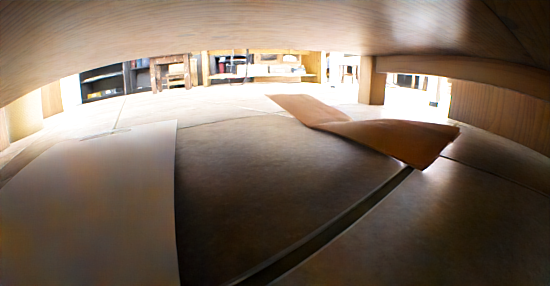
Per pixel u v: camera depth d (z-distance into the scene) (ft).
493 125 1.105
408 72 1.431
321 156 0.657
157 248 0.254
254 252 0.295
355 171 0.553
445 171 0.540
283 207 0.405
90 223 0.278
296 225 0.354
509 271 0.184
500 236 0.261
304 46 1.496
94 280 0.178
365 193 0.447
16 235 0.174
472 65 0.893
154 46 1.026
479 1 0.271
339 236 0.325
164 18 0.581
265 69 7.952
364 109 1.653
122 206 0.338
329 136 0.871
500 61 0.697
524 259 0.188
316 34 1.040
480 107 1.196
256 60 10.361
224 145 0.765
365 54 1.737
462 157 0.649
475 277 0.203
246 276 0.257
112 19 0.443
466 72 0.949
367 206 0.410
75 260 0.196
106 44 0.698
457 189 0.439
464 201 0.387
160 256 0.241
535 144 0.757
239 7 0.587
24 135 1.384
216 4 0.536
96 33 0.508
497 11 0.266
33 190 0.338
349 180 0.506
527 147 0.827
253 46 1.471
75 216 0.285
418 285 0.219
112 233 0.267
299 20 0.769
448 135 0.630
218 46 1.359
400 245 0.293
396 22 0.652
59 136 1.121
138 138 0.792
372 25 0.753
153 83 5.757
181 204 0.405
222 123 1.127
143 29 0.649
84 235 0.247
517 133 0.904
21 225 0.205
